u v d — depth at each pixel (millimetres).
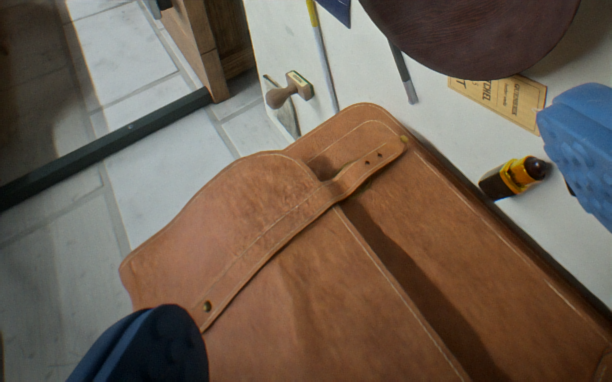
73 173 748
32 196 716
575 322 255
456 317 252
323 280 258
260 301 255
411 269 273
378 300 248
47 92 933
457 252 284
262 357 237
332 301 248
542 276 277
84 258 629
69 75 982
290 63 613
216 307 261
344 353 229
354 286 254
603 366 233
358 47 418
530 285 270
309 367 226
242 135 828
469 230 298
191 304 270
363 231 291
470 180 347
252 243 276
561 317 256
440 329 247
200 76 918
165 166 766
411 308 244
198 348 60
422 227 296
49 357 527
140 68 1001
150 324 54
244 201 302
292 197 302
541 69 242
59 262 624
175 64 1016
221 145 807
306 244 276
